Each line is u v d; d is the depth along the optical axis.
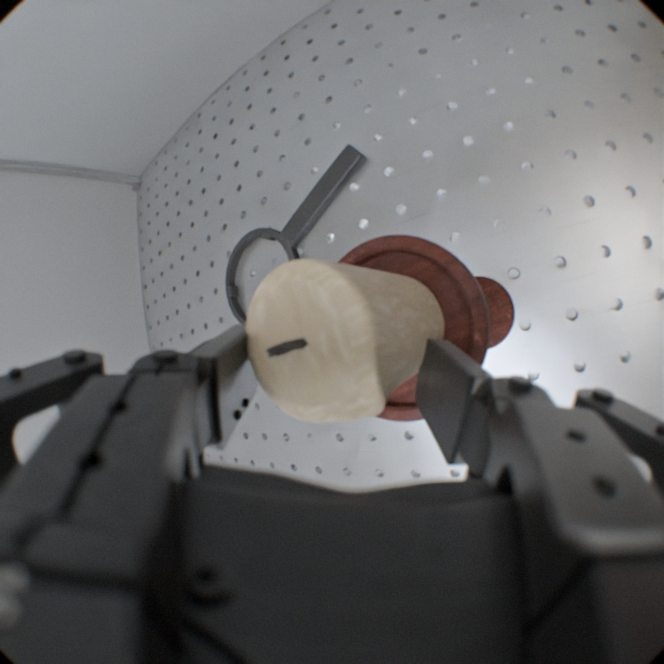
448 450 0.068
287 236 0.420
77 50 0.274
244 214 0.496
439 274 0.111
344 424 0.413
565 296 0.255
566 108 0.218
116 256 0.676
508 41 0.230
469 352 0.103
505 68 0.243
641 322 0.210
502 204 0.279
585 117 0.208
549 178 0.246
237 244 0.478
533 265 0.270
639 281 0.208
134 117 0.505
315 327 0.073
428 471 0.352
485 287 0.289
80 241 0.596
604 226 0.222
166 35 0.335
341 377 0.072
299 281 0.072
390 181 0.345
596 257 0.232
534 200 0.260
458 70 0.274
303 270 0.071
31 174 0.478
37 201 0.498
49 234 0.528
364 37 0.330
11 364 0.434
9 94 0.264
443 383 0.077
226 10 0.324
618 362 0.227
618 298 0.226
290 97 0.413
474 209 0.296
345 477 0.421
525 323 0.290
